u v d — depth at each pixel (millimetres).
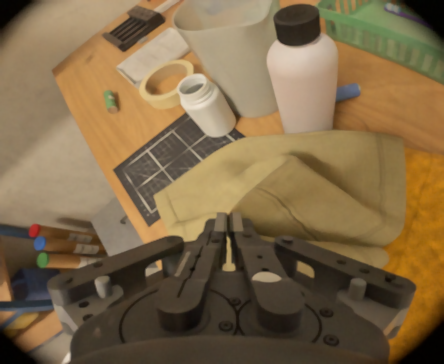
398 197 182
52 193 1018
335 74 166
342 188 211
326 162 229
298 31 132
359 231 178
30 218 1045
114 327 58
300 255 97
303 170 189
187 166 316
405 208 178
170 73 408
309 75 155
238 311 65
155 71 395
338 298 77
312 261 93
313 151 234
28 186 918
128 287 90
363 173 200
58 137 845
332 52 148
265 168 241
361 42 282
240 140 281
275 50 159
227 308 66
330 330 56
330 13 269
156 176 328
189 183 301
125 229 1025
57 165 930
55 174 956
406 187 188
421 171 184
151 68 436
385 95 261
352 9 335
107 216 1091
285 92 180
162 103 368
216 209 257
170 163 328
